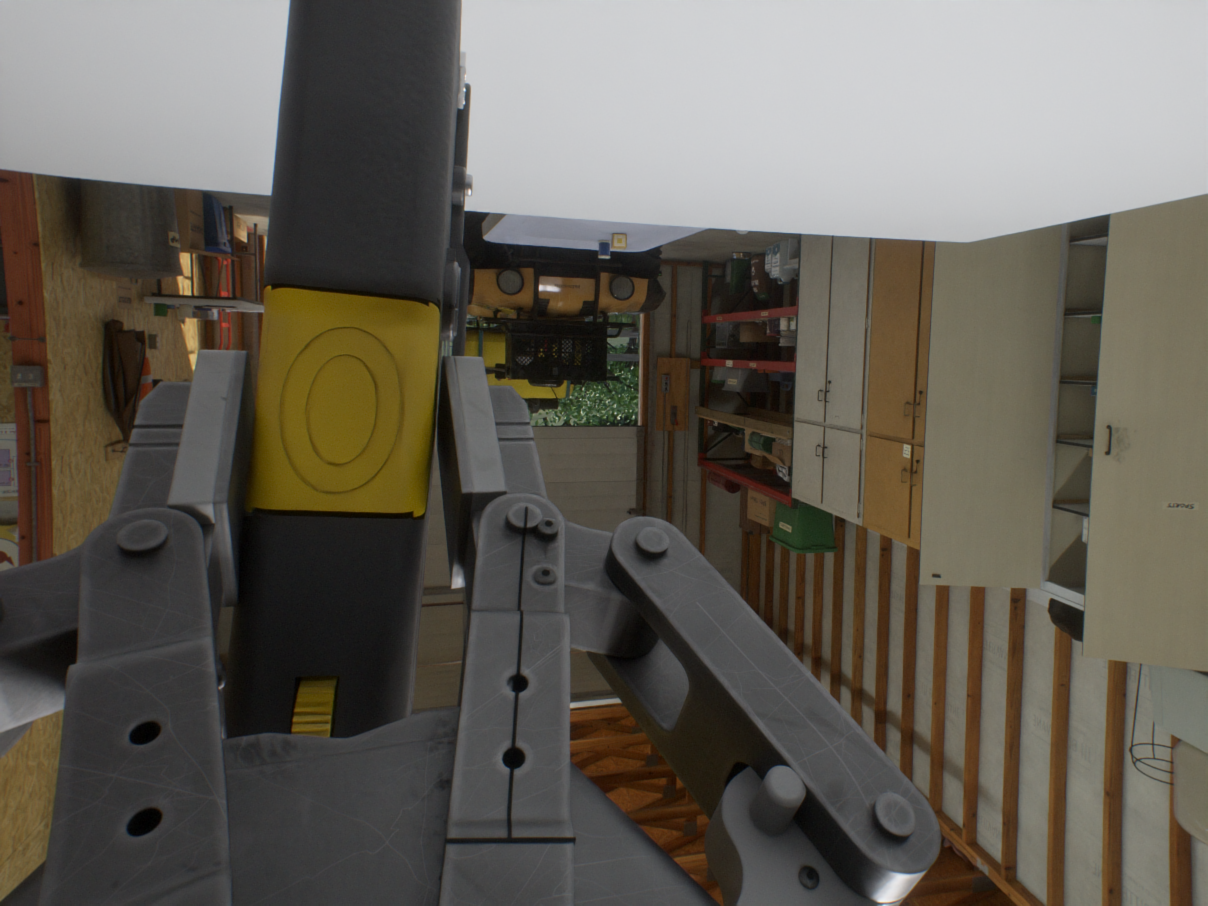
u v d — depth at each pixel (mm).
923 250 5171
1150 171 762
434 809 95
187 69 548
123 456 6120
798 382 6842
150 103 632
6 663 105
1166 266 3164
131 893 79
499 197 950
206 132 708
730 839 107
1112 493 3261
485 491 132
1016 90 537
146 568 109
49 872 80
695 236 7431
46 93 631
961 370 4186
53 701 112
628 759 8786
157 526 112
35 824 5124
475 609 110
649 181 835
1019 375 4190
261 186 940
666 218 1060
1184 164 736
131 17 470
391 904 88
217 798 86
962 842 6112
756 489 7846
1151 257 3172
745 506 8656
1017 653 5583
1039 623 5455
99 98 630
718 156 723
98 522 5693
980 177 791
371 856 90
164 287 7054
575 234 2096
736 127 631
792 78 519
